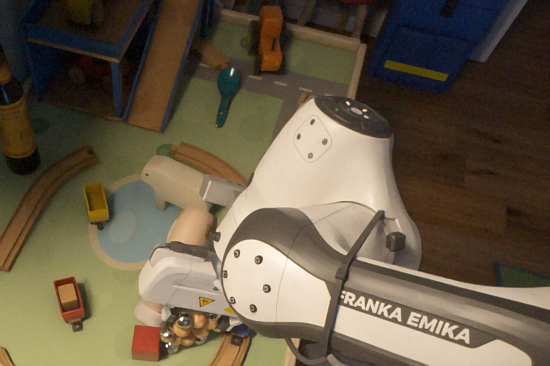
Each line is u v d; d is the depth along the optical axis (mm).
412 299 264
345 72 952
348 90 918
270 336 363
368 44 1812
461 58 1557
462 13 1471
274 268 321
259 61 911
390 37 1594
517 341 233
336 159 363
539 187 1540
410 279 269
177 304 564
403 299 268
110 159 839
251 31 925
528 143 1620
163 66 867
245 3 1129
